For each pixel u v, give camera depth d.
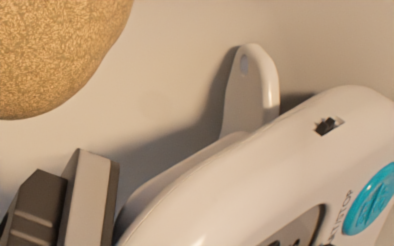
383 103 0.162
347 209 0.166
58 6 0.142
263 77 0.171
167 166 0.204
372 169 0.163
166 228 0.139
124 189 0.212
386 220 0.195
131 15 0.186
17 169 0.218
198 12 0.181
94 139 0.206
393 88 0.178
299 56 0.180
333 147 0.152
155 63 0.191
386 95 0.180
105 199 0.151
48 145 0.211
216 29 0.182
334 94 0.161
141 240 0.140
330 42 0.177
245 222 0.141
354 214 0.167
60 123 0.207
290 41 0.179
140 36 0.188
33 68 0.145
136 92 0.196
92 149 0.208
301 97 0.185
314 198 0.152
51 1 0.141
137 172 0.208
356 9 0.172
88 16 0.146
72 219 0.145
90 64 0.151
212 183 0.142
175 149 0.201
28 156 0.215
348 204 0.165
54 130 0.208
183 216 0.140
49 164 0.214
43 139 0.210
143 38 0.188
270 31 0.179
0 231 0.158
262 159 0.147
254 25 0.180
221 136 0.190
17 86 0.147
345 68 0.179
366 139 0.156
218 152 0.150
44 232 0.147
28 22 0.140
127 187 0.211
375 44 0.174
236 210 0.140
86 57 0.149
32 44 0.142
